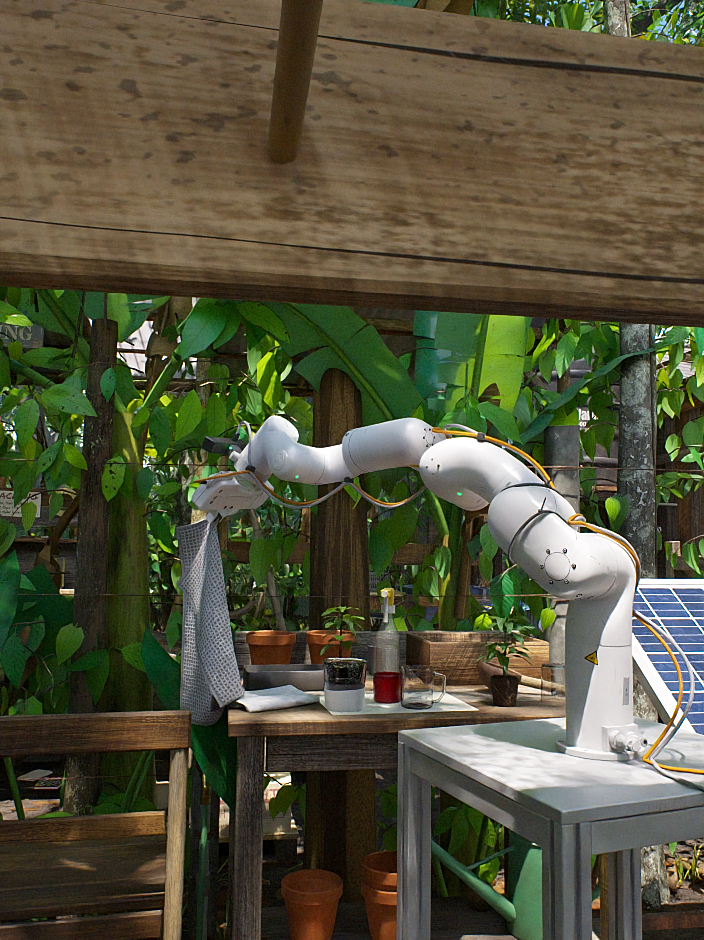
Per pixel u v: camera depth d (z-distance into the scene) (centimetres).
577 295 21.7
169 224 20.0
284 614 772.9
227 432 271.2
